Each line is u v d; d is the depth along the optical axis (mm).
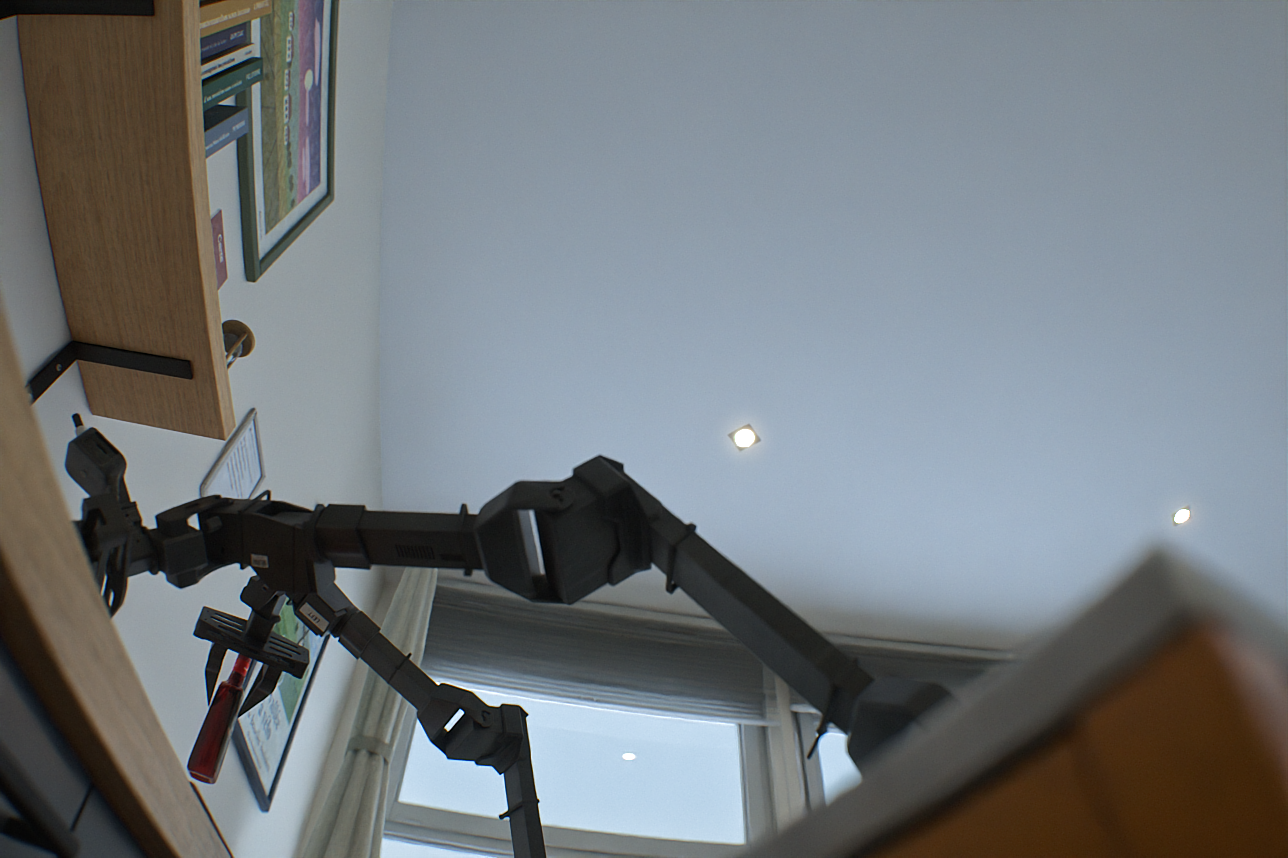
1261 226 1913
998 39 1691
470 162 1955
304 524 565
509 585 574
